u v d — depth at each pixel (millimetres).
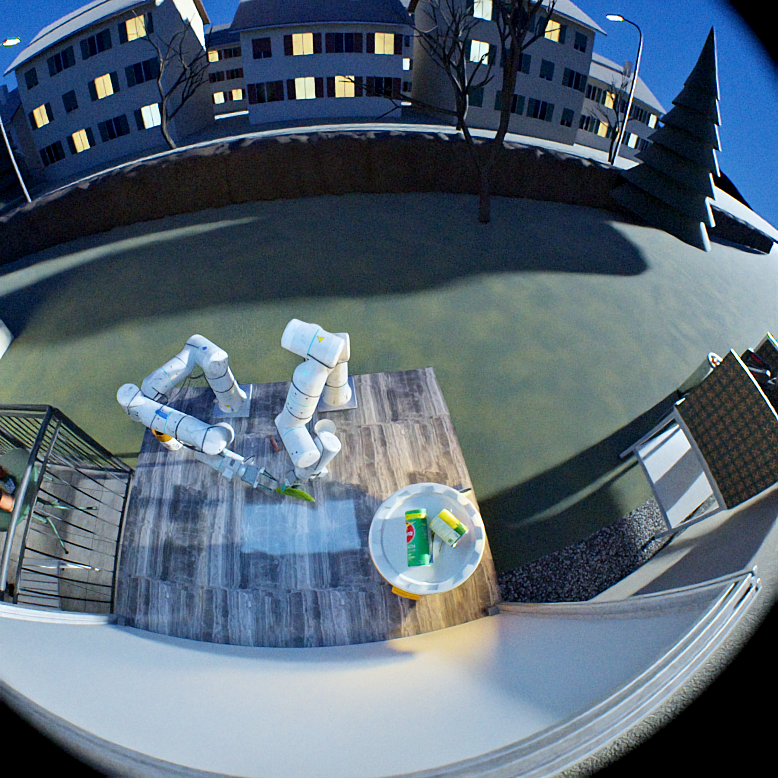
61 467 1851
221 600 883
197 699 280
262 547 1062
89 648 361
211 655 588
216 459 1101
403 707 278
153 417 989
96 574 1315
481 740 139
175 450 1358
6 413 1225
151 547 1001
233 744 159
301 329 912
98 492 1765
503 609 790
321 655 666
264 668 524
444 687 328
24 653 175
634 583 1004
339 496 1232
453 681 346
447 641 637
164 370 1166
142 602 814
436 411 1528
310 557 1041
